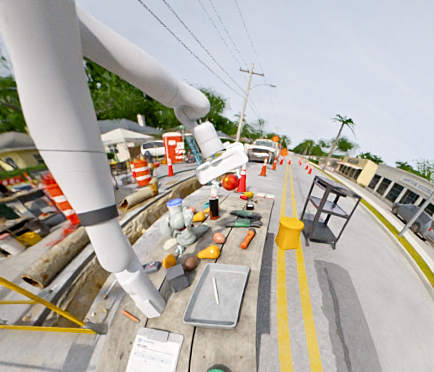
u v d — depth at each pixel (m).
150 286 0.268
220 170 0.270
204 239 0.581
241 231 0.711
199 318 0.410
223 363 0.386
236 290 0.521
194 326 0.396
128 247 0.137
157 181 1.597
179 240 0.471
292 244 1.951
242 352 0.429
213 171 0.262
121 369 0.190
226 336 0.430
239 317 0.480
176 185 2.169
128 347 0.233
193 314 0.405
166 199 1.821
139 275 0.209
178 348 0.334
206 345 0.387
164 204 1.848
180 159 3.349
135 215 1.103
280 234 1.799
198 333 0.390
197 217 0.587
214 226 0.655
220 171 0.273
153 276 0.376
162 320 0.342
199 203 0.724
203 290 0.460
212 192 0.746
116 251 0.108
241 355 0.423
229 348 0.416
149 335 0.291
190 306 0.392
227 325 0.412
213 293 0.474
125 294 0.277
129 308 0.275
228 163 0.259
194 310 0.413
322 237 2.184
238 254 0.618
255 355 0.443
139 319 0.291
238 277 0.552
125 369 0.200
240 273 0.565
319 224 2.448
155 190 1.364
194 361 0.346
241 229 0.720
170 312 0.368
